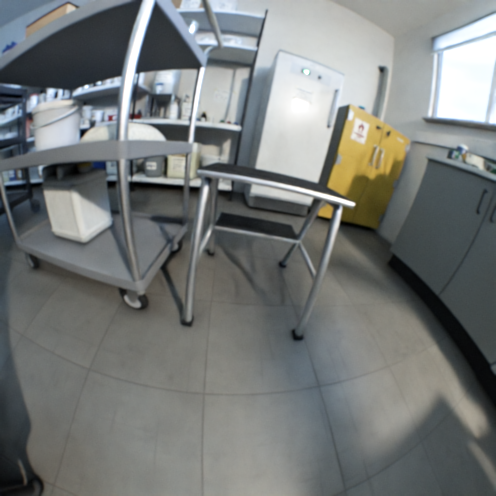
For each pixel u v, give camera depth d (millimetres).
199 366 420
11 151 1165
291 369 450
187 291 488
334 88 1041
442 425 181
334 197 364
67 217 465
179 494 122
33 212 892
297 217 1690
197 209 414
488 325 299
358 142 1306
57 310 406
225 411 326
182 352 445
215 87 1472
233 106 1604
